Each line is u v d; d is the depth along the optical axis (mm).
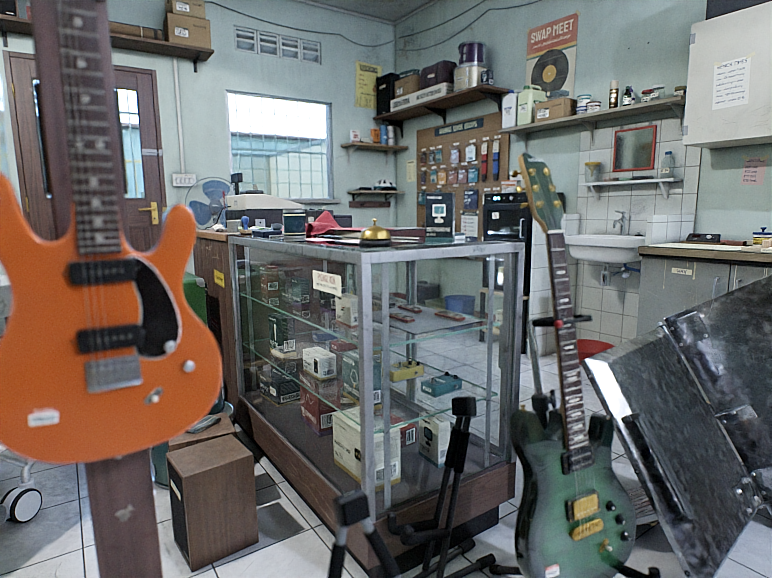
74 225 688
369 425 1160
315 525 1526
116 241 710
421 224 4733
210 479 1327
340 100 4580
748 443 1491
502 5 3670
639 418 1188
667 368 1433
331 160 4645
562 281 1025
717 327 1520
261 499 1668
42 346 684
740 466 1420
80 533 1494
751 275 2028
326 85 4481
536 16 3431
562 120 3109
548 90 3411
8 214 644
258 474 1829
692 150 2674
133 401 760
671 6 2691
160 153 3761
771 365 1424
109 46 807
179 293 779
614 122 3038
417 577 1271
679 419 1342
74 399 714
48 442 702
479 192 4043
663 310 2349
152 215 3803
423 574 1282
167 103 3760
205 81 3893
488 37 3818
